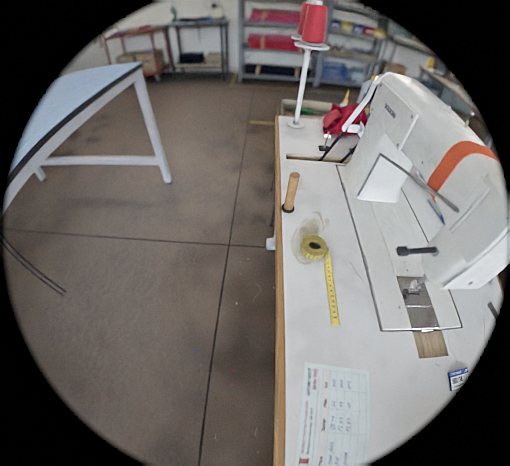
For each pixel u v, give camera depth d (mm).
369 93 507
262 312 1124
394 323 370
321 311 382
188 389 898
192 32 3078
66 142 2112
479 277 270
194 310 1117
